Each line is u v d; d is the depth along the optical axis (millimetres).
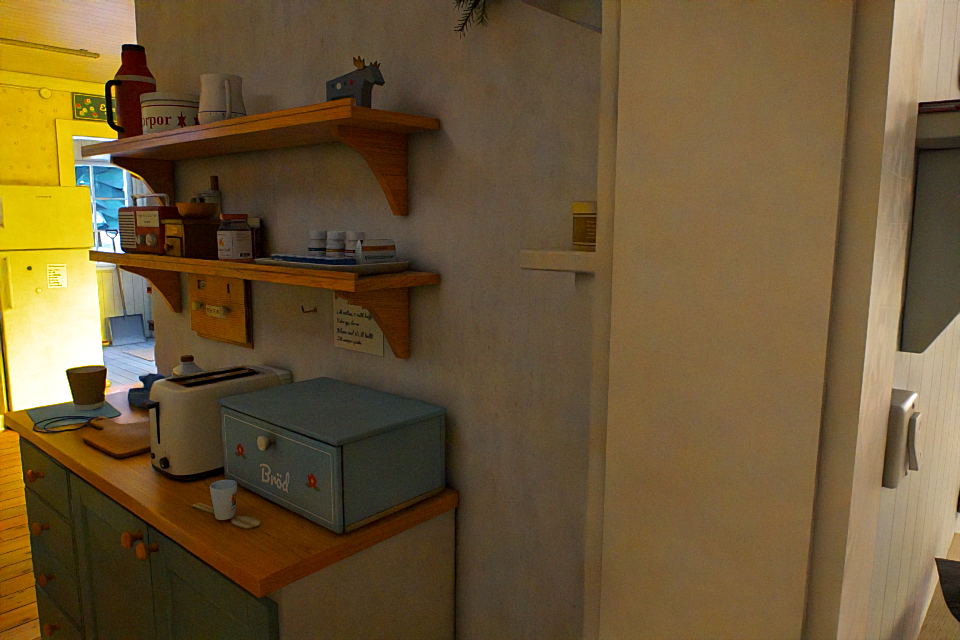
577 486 1158
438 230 1306
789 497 436
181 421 1359
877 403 453
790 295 423
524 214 1168
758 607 458
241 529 1172
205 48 1793
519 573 1266
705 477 473
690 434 477
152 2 1959
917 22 431
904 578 830
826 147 400
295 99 1557
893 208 428
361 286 1168
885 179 400
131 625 1470
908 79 425
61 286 4560
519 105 1149
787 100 411
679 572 494
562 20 1076
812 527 433
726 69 433
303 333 1638
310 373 1637
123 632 1509
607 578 536
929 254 596
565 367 1147
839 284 411
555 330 1152
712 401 464
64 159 5040
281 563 1058
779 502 441
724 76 434
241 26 1670
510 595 1287
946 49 662
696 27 442
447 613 1372
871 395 434
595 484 544
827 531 431
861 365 408
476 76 1203
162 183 1960
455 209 1271
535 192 1148
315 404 1322
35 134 4896
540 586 1236
